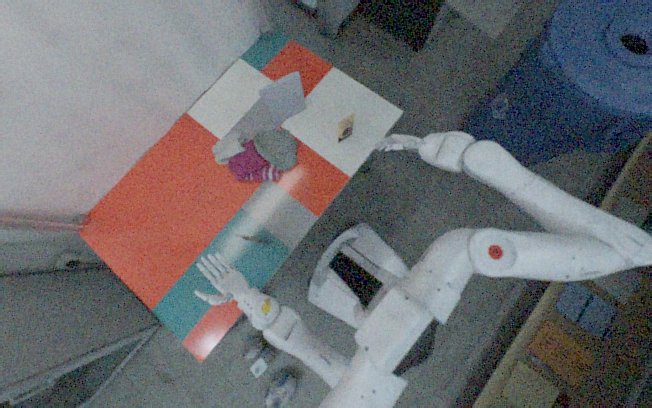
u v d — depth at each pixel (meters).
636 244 0.440
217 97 1.131
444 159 0.620
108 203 1.041
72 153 0.850
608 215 0.479
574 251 0.430
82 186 0.953
